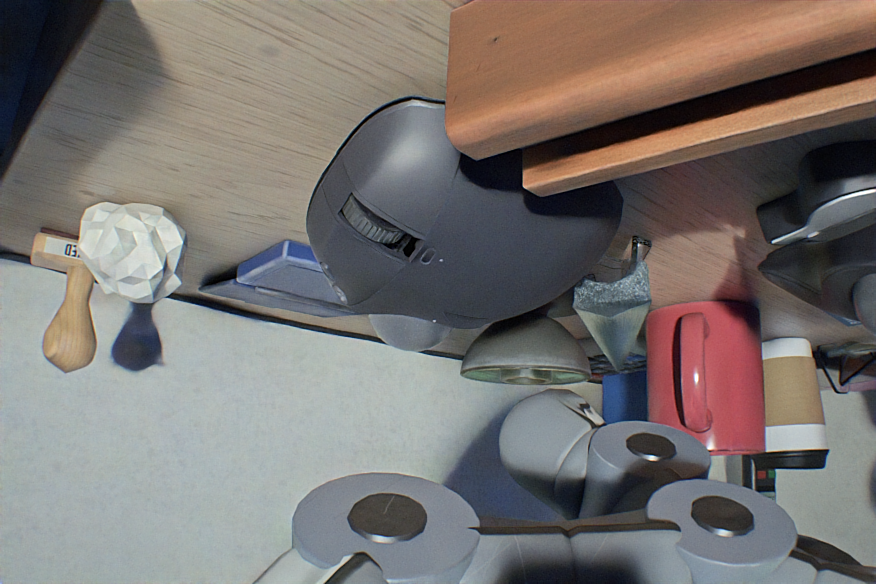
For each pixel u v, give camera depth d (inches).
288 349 23.42
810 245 10.70
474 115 6.81
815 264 10.51
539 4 6.65
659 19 5.71
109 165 11.72
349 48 8.28
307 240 15.05
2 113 18.75
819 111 5.94
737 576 2.42
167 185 12.49
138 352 20.10
